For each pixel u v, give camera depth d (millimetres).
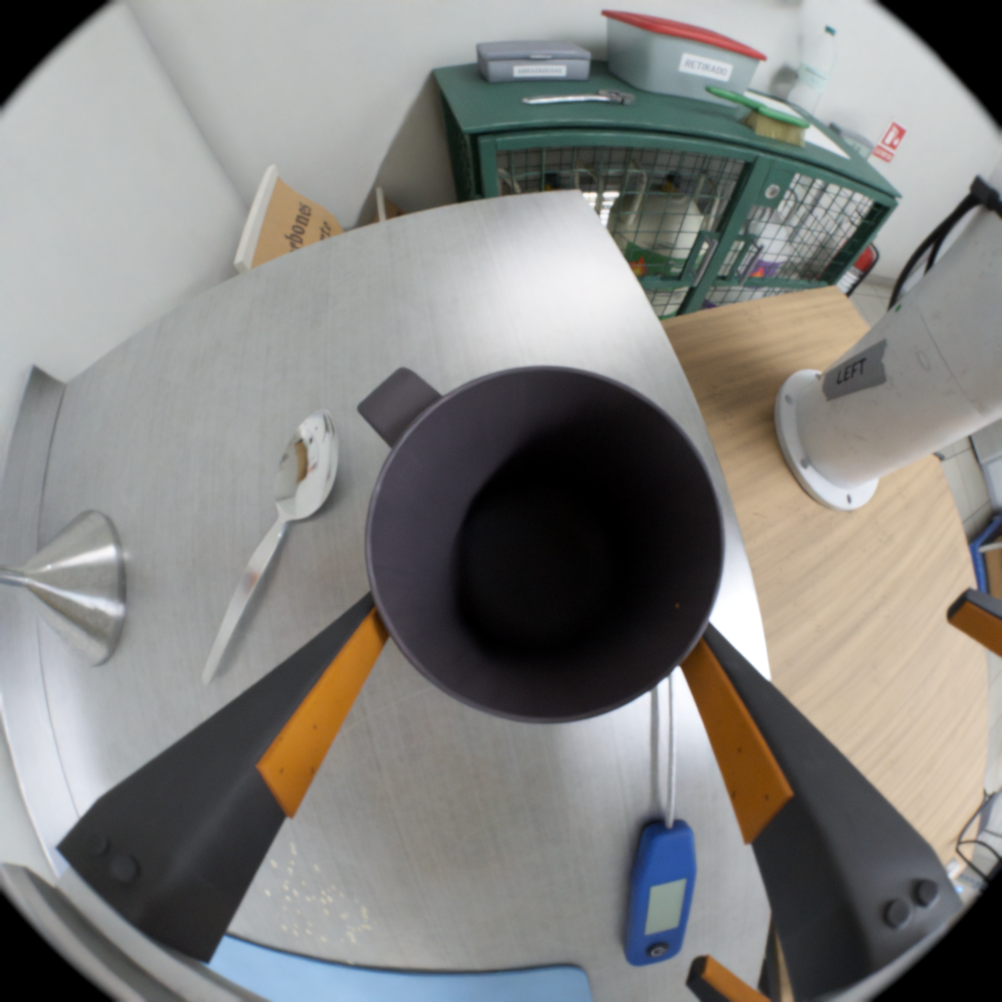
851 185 408
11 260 145
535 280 234
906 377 129
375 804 161
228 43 283
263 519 204
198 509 209
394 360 224
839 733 190
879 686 194
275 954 117
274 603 191
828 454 216
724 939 112
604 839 149
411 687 177
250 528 203
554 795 159
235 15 223
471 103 421
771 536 236
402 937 132
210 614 191
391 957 126
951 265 75
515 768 164
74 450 236
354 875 147
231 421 223
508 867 148
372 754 169
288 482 205
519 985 113
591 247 241
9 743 107
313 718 59
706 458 197
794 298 289
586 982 111
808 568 227
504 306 229
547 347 220
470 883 145
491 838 153
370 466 207
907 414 137
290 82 447
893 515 229
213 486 212
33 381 213
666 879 125
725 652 72
